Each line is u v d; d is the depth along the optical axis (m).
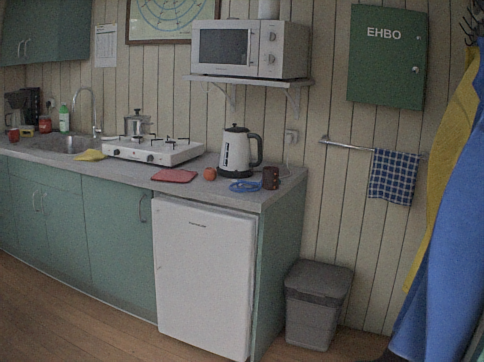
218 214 1.800
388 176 1.942
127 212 2.064
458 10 1.622
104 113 2.733
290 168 2.181
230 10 2.148
